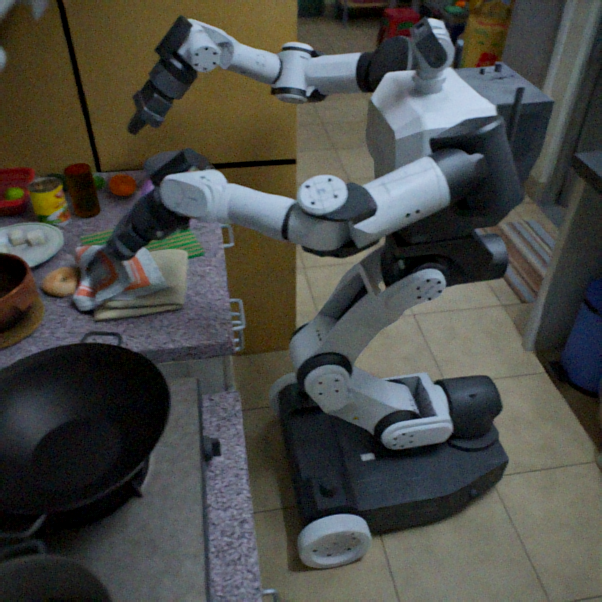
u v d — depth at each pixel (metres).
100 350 1.045
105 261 1.227
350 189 0.939
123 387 1.037
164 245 1.415
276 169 1.834
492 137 0.939
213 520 1.030
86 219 1.507
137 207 1.089
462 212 1.034
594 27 2.682
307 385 1.461
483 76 1.183
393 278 1.356
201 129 1.712
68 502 0.875
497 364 2.298
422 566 1.679
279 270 2.083
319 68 1.406
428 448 1.786
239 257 2.019
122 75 1.580
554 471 1.929
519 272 2.752
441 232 1.231
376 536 1.746
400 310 1.378
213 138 1.735
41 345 1.153
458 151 0.954
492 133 0.934
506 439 2.024
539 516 1.805
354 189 0.938
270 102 1.697
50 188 1.428
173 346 1.157
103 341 1.165
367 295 1.374
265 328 2.246
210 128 1.715
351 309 1.394
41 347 1.149
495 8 4.181
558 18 3.008
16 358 1.125
